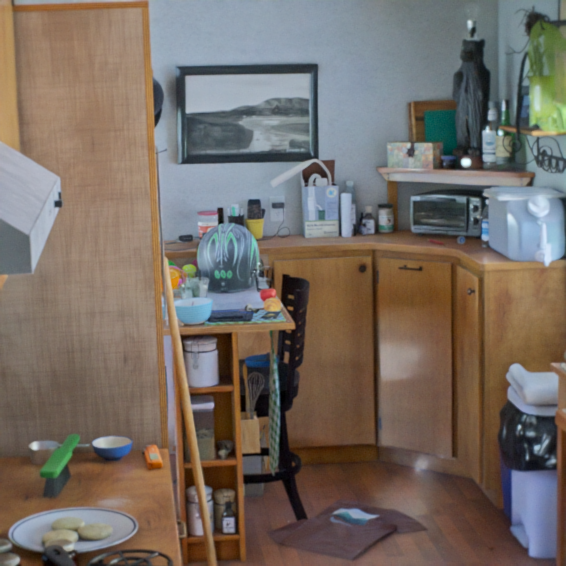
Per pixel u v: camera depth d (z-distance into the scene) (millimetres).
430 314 5874
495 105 5978
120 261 3309
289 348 5270
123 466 3237
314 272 6003
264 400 5291
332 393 6107
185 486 5171
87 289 3311
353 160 6317
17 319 3304
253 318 4948
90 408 3362
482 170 5974
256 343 6047
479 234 5996
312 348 6061
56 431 3362
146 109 3255
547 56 5583
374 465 6188
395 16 6226
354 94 6265
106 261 3305
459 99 6089
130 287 3323
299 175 6300
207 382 4940
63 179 3260
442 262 5803
